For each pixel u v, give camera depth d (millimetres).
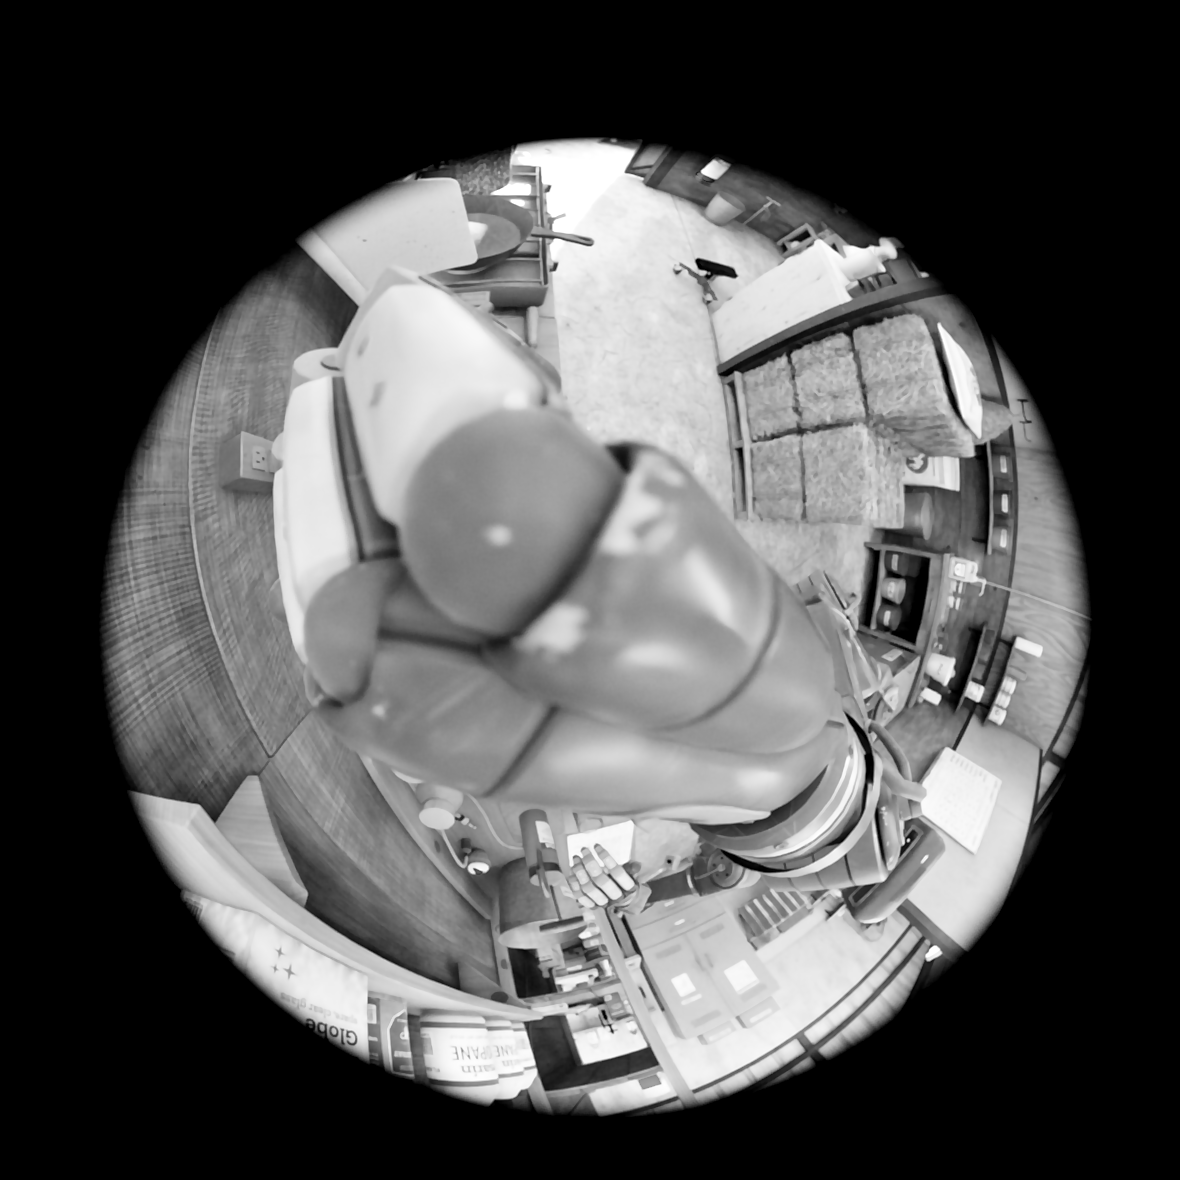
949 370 354
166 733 87
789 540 1838
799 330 758
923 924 423
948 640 1753
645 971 1806
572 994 518
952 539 1571
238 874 55
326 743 366
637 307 1090
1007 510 875
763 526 1733
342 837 314
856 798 58
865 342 565
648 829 155
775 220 715
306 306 194
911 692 1854
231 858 57
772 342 917
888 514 963
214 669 170
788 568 1905
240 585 224
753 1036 847
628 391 1255
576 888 303
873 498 903
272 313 129
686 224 859
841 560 2103
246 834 116
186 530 127
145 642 78
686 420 1385
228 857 55
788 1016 925
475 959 503
